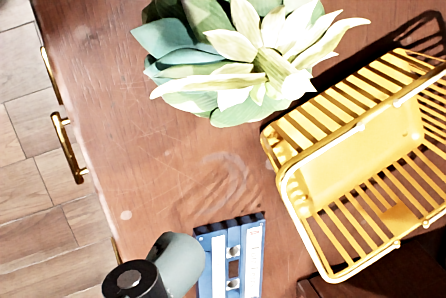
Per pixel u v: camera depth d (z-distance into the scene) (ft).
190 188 1.441
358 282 1.749
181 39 0.907
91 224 4.468
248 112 0.998
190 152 1.382
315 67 1.378
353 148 1.557
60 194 4.216
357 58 1.408
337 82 1.391
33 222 4.260
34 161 3.995
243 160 1.454
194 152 1.386
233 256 1.583
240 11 0.867
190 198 1.459
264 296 1.784
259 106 0.994
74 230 4.440
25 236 4.301
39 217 4.256
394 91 1.499
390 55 1.425
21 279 4.514
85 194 4.297
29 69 3.612
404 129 1.591
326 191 1.605
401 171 1.572
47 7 1.070
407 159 1.590
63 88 1.177
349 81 1.357
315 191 1.593
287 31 0.895
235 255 1.584
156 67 0.941
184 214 1.481
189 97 0.978
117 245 1.466
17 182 4.026
